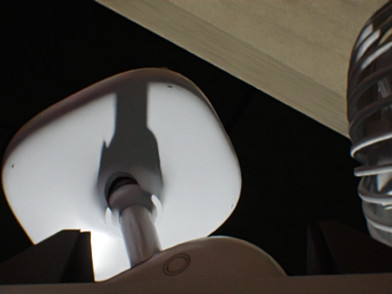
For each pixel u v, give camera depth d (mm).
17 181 244
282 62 490
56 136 240
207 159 251
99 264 260
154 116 242
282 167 1603
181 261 186
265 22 480
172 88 241
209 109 247
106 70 1575
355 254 161
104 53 1558
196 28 490
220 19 484
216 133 250
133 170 243
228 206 261
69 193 246
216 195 257
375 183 298
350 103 280
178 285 112
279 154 1591
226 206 261
